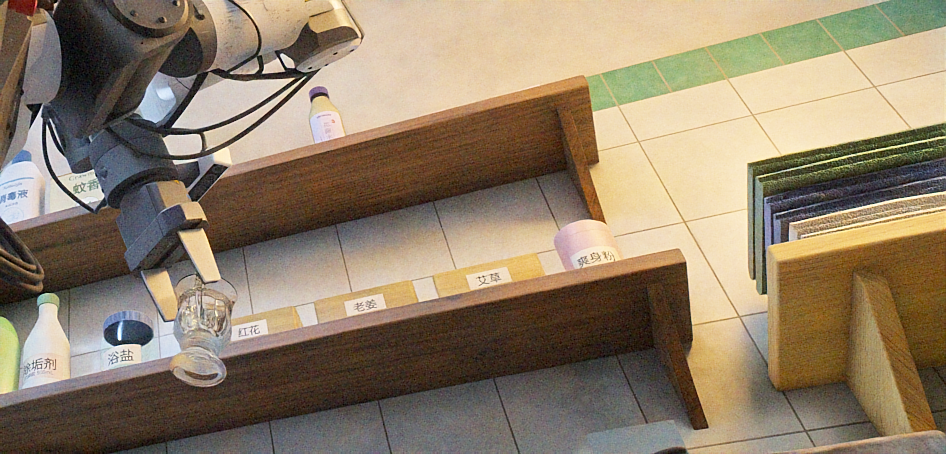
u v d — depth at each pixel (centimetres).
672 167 152.7
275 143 187.7
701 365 132.1
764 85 156.7
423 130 153.3
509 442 133.9
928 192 113.8
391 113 182.7
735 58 161.8
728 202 145.9
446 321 132.3
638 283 127.0
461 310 130.8
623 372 134.9
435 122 152.5
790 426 124.0
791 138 149.3
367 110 185.2
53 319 162.3
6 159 100.8
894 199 114.6
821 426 122.9
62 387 144.1
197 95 204.1
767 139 150.4
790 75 156.4
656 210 148.8
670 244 144.6
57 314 175.1
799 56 158.1
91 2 97.5
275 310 142.7
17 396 145.8
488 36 187.1
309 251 165.3
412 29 195.2
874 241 109.6
